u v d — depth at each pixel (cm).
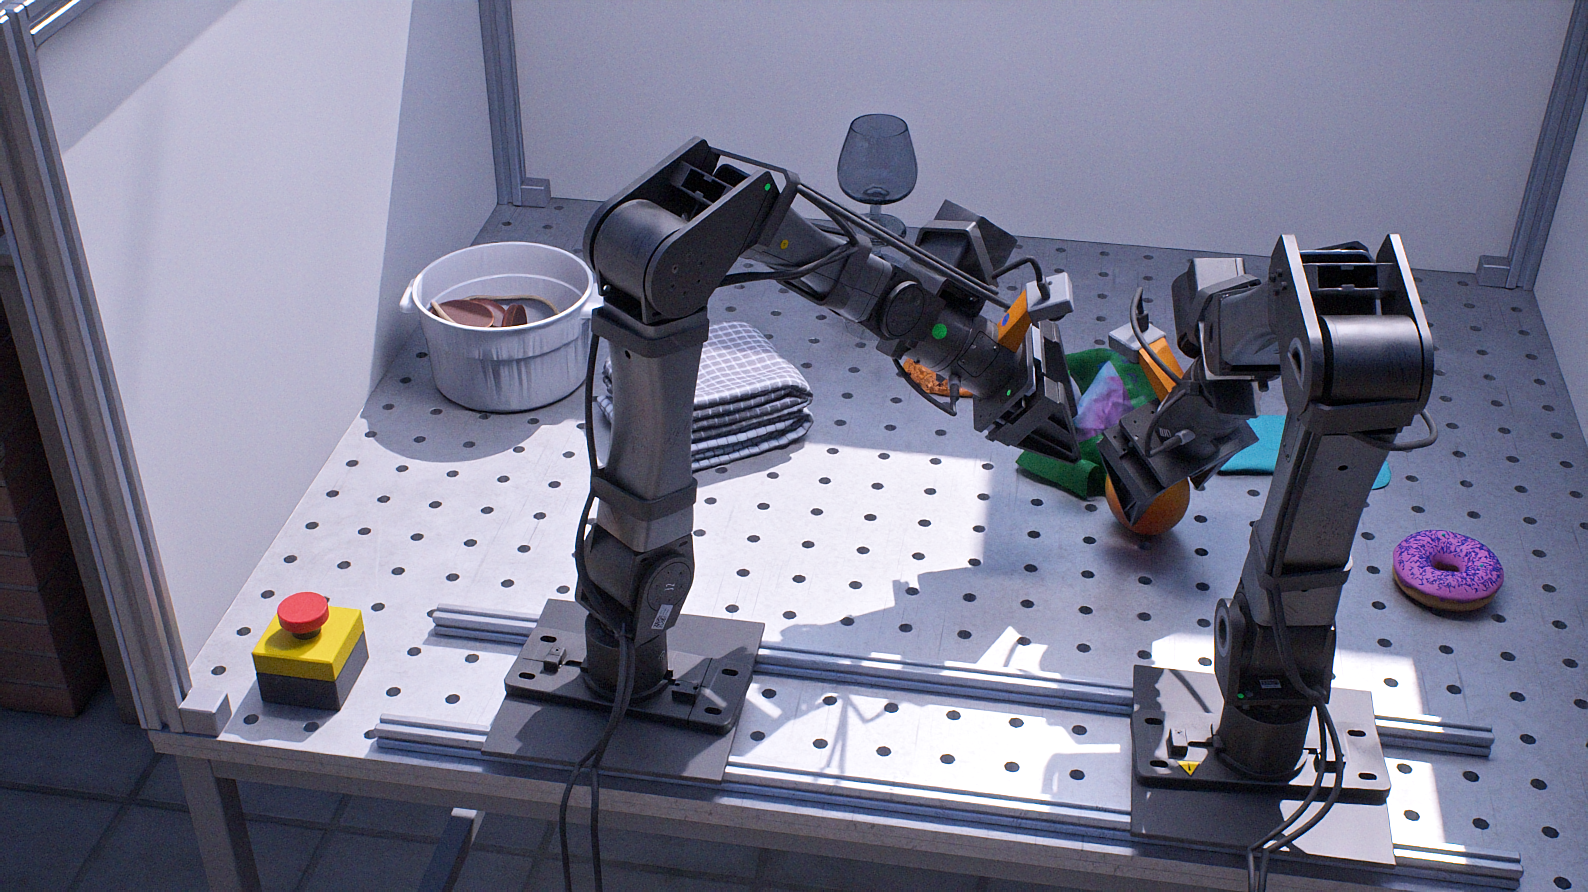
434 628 153.8
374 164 179.8
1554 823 137.0
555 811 143.4
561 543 164.8
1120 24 198.0
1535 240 201.5
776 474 174.5
